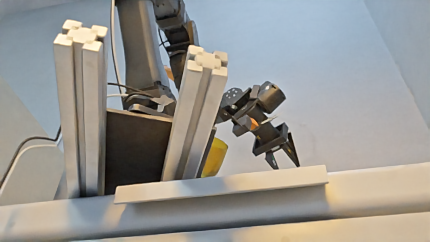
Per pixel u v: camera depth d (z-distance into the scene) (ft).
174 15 2.531
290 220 1.376
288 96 4.908
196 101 1.245
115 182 1.781
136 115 1.456
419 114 4.265
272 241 1.302
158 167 1.689
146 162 1.664
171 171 1.489
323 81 4.967
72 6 8.281
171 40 2.712
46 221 1.549
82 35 1.117
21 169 3.830
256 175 1.355
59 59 1.104
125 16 1.933
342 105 4.603
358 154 4.063
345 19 5.830
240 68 5.524
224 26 6.415
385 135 4.162
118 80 1.889
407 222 1.251
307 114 4.619
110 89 5.833
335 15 5.961
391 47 4.994
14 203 3.671
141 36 1.913
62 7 8.355
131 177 1.749
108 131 1.522
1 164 3.567
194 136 1.342
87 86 1.178
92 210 1.539
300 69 5.231
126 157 1.642
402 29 4.505
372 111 4.439
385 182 1.354
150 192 1.401
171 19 2.540
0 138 3.597
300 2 6.444
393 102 4.468
